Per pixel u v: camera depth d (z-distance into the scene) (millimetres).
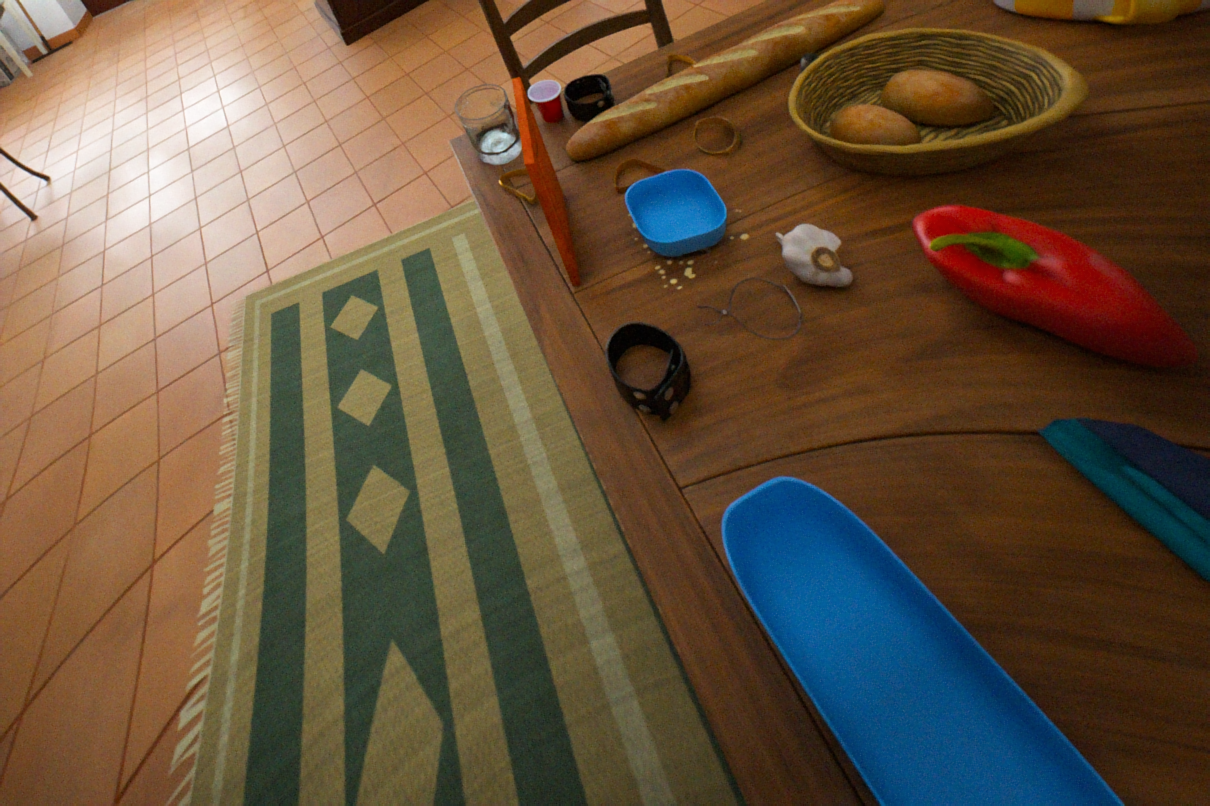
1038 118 641
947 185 673
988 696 462
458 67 2571
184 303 2020
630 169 844
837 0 962
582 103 935
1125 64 753
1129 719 470
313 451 1435
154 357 1869
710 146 823
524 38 2567
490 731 1053
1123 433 528
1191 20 787
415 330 1609
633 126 870
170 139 3007
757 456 540
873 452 531
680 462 551
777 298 629
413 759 1071
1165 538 497
